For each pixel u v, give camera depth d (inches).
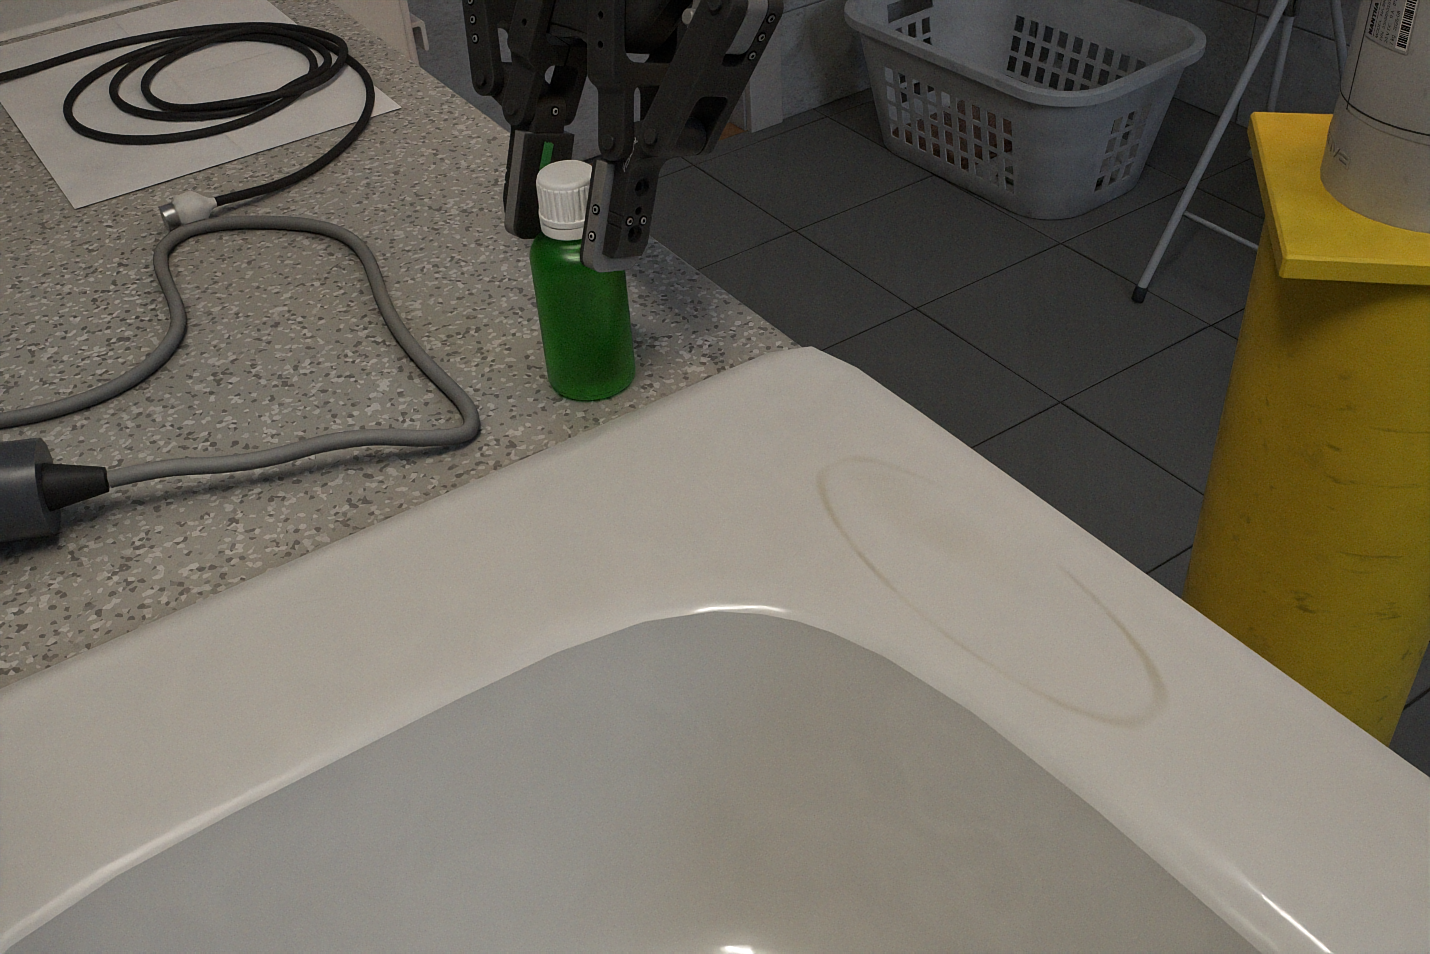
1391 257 22.78
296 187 26.31
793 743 17.40
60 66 31.37
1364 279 22.99
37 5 35.66
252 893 15.21
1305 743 14.49
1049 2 97.02
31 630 17.46
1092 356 78.81
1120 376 77.21
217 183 26.61
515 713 16.29
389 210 25.42
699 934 18.16
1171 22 89.94
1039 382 77.19
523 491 18.31
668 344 21.61
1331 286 24.06
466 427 19.78
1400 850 13.44
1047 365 78.38
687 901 18.22
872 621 16.20
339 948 16.13
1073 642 15.74
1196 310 81.79
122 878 14.24
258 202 25.93
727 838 18.15
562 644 16.30
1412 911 12.94
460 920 16.91
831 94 105.46
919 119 101.12
